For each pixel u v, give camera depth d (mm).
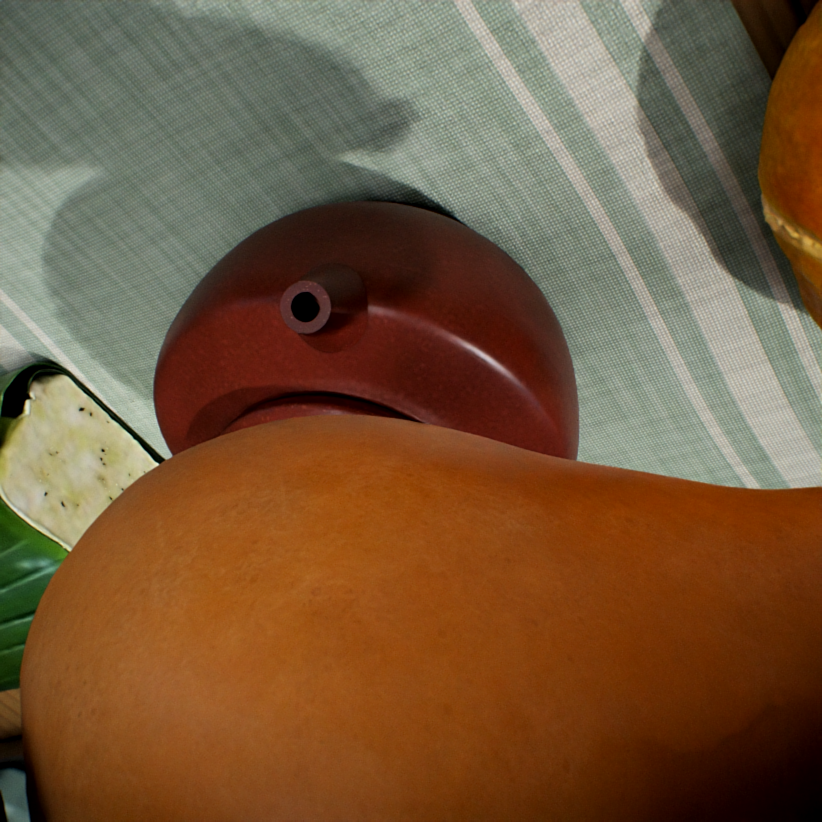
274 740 84
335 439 104
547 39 250
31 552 352
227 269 257
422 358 242
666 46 246
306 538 92
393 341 241
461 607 90
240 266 254
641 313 301
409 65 262
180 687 87
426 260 247
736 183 267
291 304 226
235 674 86
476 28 252
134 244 320
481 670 88
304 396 249
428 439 107
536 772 86
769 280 285
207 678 87
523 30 250
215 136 288
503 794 85
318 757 84
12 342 360
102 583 97
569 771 88
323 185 292
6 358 366
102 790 89
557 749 88
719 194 270
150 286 331
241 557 92
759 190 267
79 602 98
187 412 270
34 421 350
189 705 87
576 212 282
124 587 95
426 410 249
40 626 104
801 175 219
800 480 335
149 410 372
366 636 87
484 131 271
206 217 308
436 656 87
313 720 84
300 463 100
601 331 309
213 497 99
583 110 261
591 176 274
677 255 285
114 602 94
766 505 122
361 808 83
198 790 85
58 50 278
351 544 92
